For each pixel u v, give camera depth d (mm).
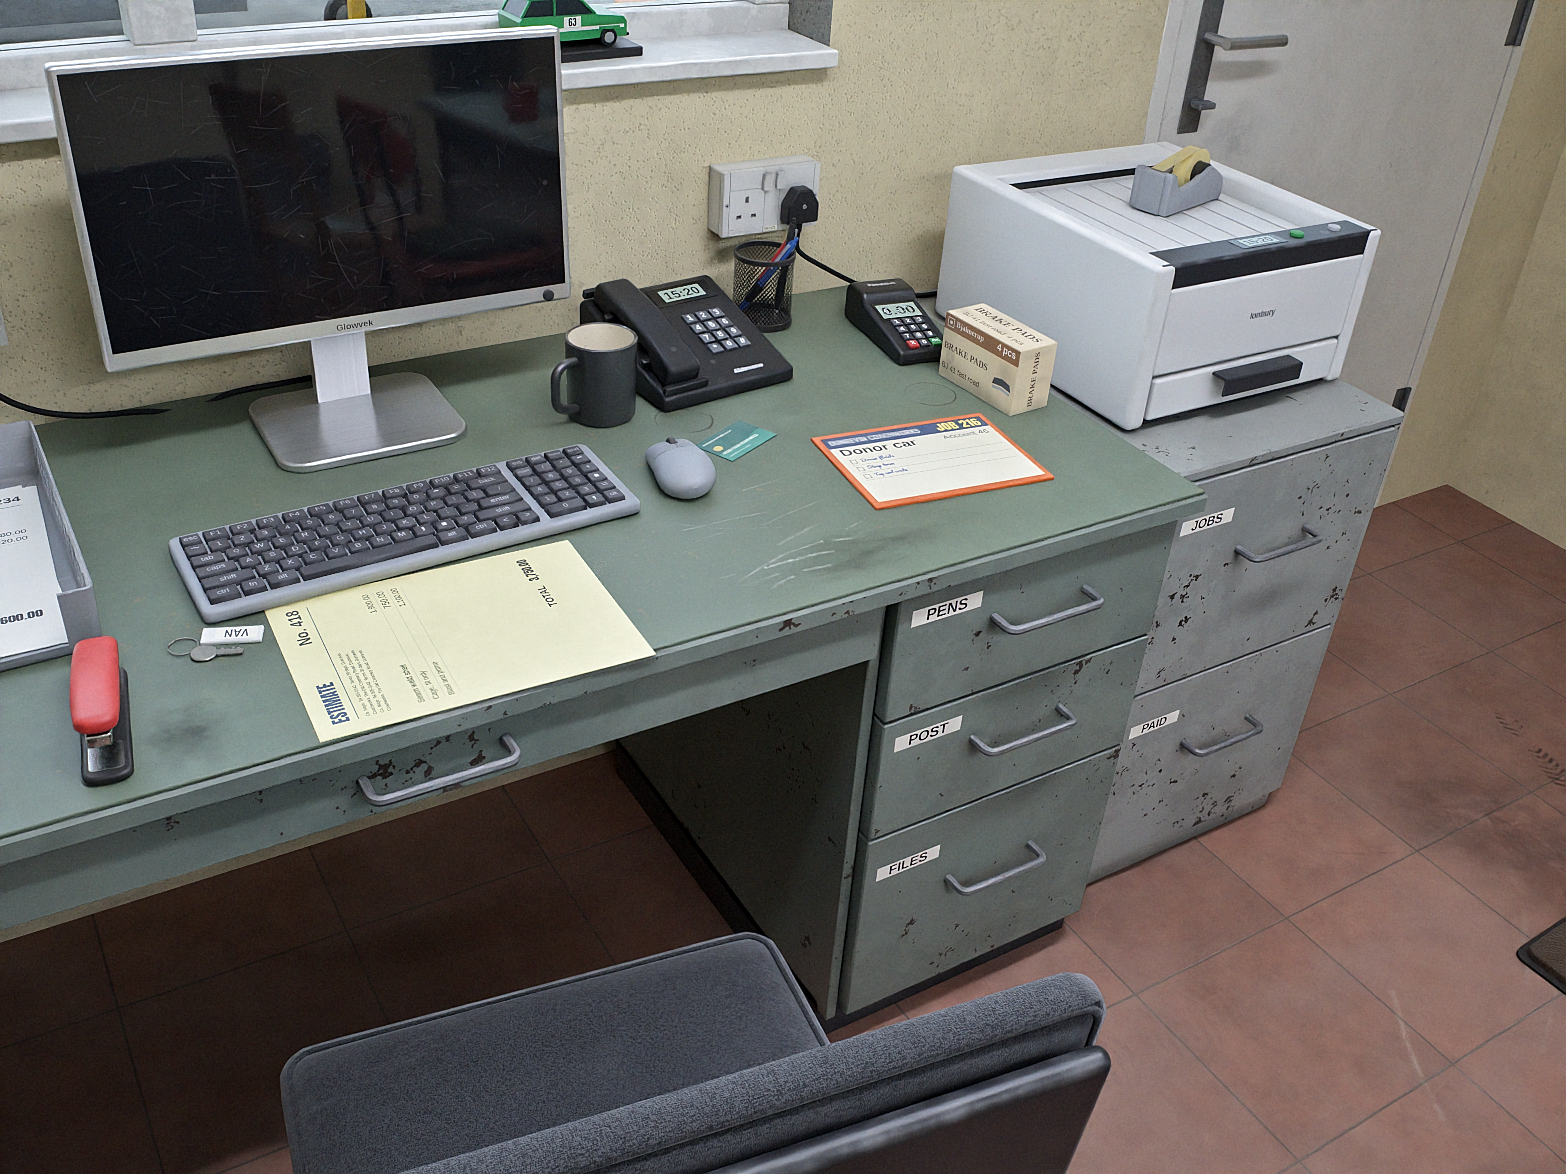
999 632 1549
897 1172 743
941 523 1502
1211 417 1832
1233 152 2348
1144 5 2092
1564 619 2817
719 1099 707
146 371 1607
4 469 1438
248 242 1412
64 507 1417
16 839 1042
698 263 1920
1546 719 2532
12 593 1278
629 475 1544
